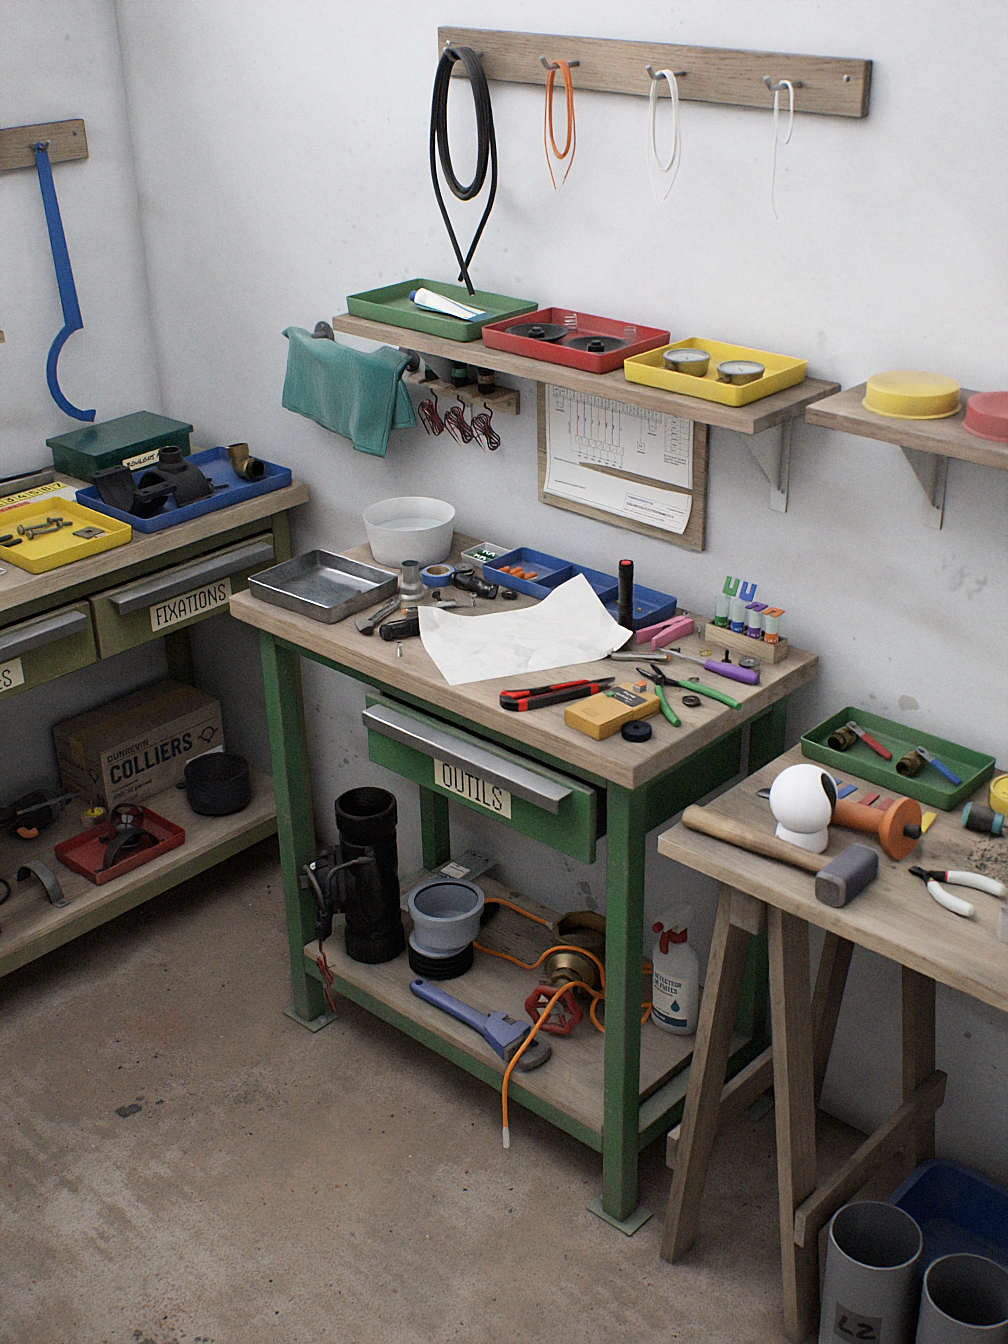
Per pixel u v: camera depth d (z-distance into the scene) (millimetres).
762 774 2260
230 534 3025
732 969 2202
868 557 2318
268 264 2992
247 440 3225
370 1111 2786
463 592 2630
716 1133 2459
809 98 2108
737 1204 2586
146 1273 2473
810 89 2102
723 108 2223
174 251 3171
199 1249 2514
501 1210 2580
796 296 2249
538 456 2680
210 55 2900
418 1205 2591
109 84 3074
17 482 3054
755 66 2145
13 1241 2533
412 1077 2862
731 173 2251
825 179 2155
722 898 2124
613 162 2381
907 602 2300
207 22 2875
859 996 2627
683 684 2315
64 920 3002
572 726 2217
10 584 2679
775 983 2113
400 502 2810
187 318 3219
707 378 2266
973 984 1852
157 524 2874
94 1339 2364
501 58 2429
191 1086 2848
